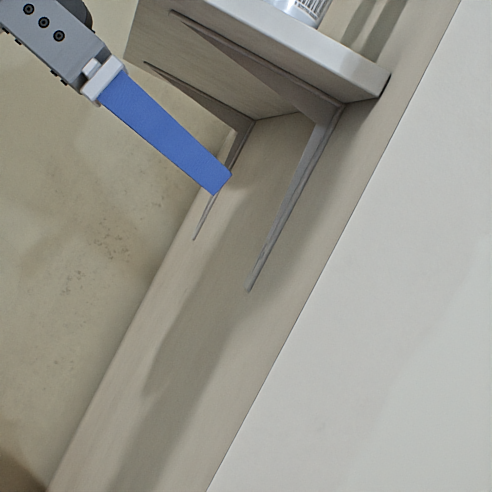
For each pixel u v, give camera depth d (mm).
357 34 820
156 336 1058
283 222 727
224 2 619
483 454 598
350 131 674
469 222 582
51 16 652
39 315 1323
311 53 630
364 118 654
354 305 577
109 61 664
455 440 594
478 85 576
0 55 1283
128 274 1336
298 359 575
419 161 574
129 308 1340
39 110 1298
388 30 715
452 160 577
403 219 576
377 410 585
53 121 1302
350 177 614
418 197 576
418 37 622
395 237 577
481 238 585
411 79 589
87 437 1194
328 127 734
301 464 581
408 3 695
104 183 1320
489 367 593
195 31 715
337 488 586
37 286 1319
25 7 652
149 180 1328
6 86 1288
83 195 1317
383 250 576
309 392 578
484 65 575
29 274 1316
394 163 572
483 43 574
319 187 680
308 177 727
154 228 1335
